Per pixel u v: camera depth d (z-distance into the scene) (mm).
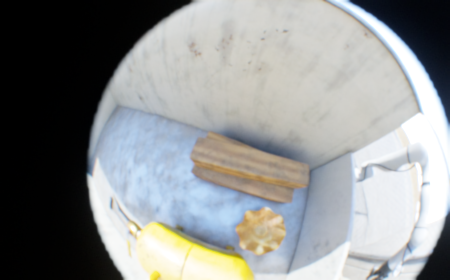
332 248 296
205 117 435
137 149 343
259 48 158
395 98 123
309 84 225
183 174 434
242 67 213
